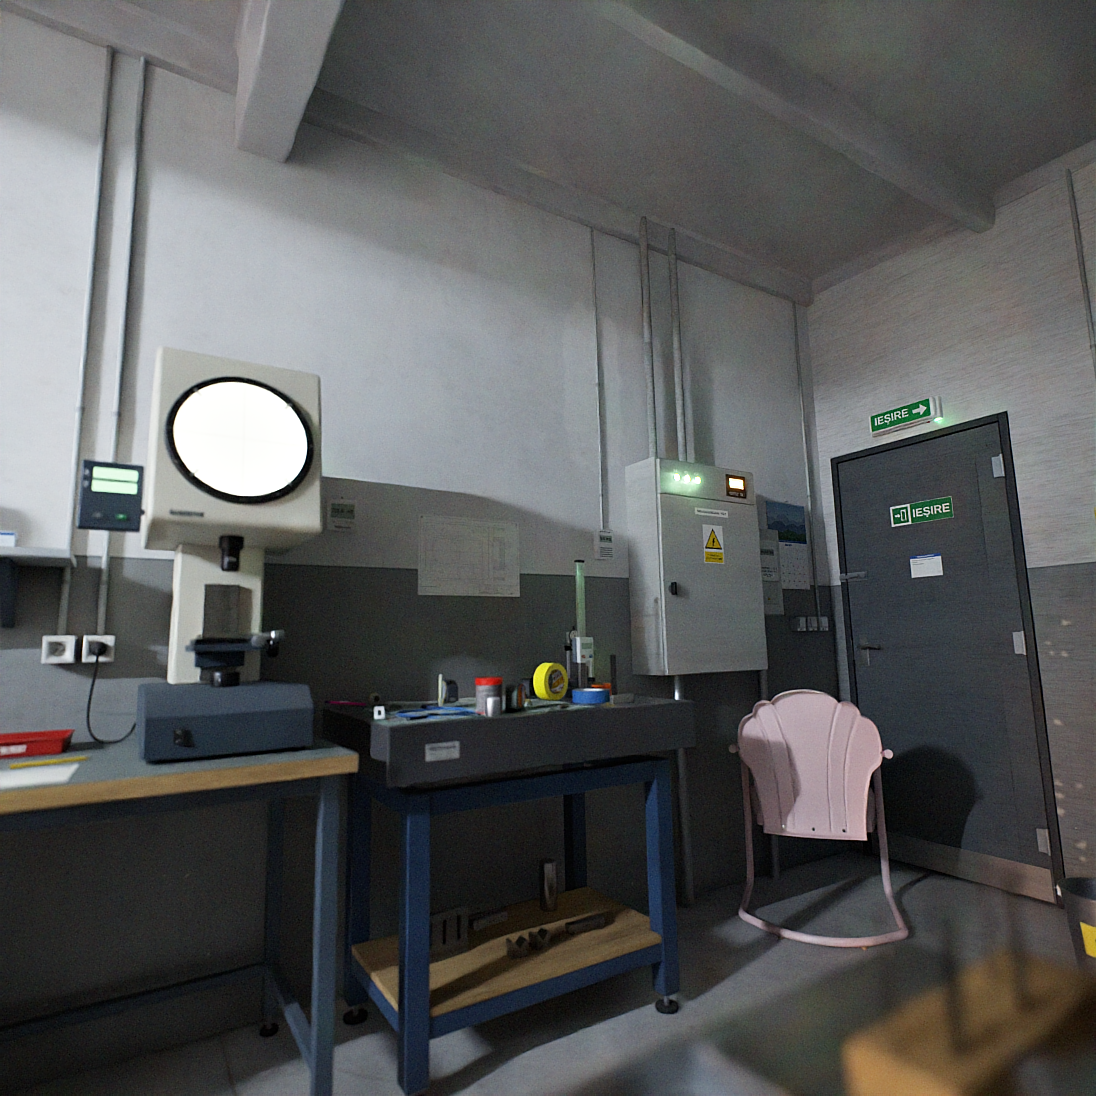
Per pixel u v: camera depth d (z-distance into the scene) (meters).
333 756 1.522
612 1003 2.064
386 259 2.550
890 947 0.645
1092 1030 0.462
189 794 1.404
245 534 1.723
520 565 2.677
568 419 2.899
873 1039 0.414
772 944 2.438
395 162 2.626
